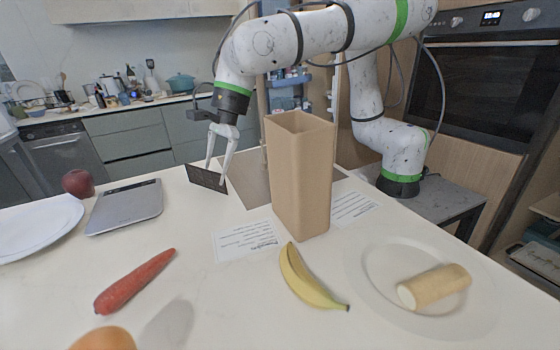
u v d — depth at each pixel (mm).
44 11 1991
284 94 2385
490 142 1136
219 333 362
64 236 590
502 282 395
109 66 2320
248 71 498
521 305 361
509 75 1349
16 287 467
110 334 259
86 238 577
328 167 443
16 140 1660
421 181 948
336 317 368
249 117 2469
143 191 710
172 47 2461
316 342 340
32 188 1966
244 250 501
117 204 660
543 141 1006
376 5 514
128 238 564
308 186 444
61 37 2099
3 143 1534
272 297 405
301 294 376
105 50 2256
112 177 2180
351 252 450
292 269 408
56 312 414
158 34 2367
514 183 1134
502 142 1094
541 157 1016
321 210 488
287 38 469
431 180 949
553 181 1225
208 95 2201
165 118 2147
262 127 2401
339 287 411
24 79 2118
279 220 576
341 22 507
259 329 362
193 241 538
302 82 2228
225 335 359
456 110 1313
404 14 539
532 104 970
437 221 750
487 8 1019
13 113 1843
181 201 683
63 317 405
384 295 385
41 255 539
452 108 1328
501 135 1090
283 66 517
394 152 812
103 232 579
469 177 1262
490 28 1027
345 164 1407
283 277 438
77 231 603
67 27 2087
